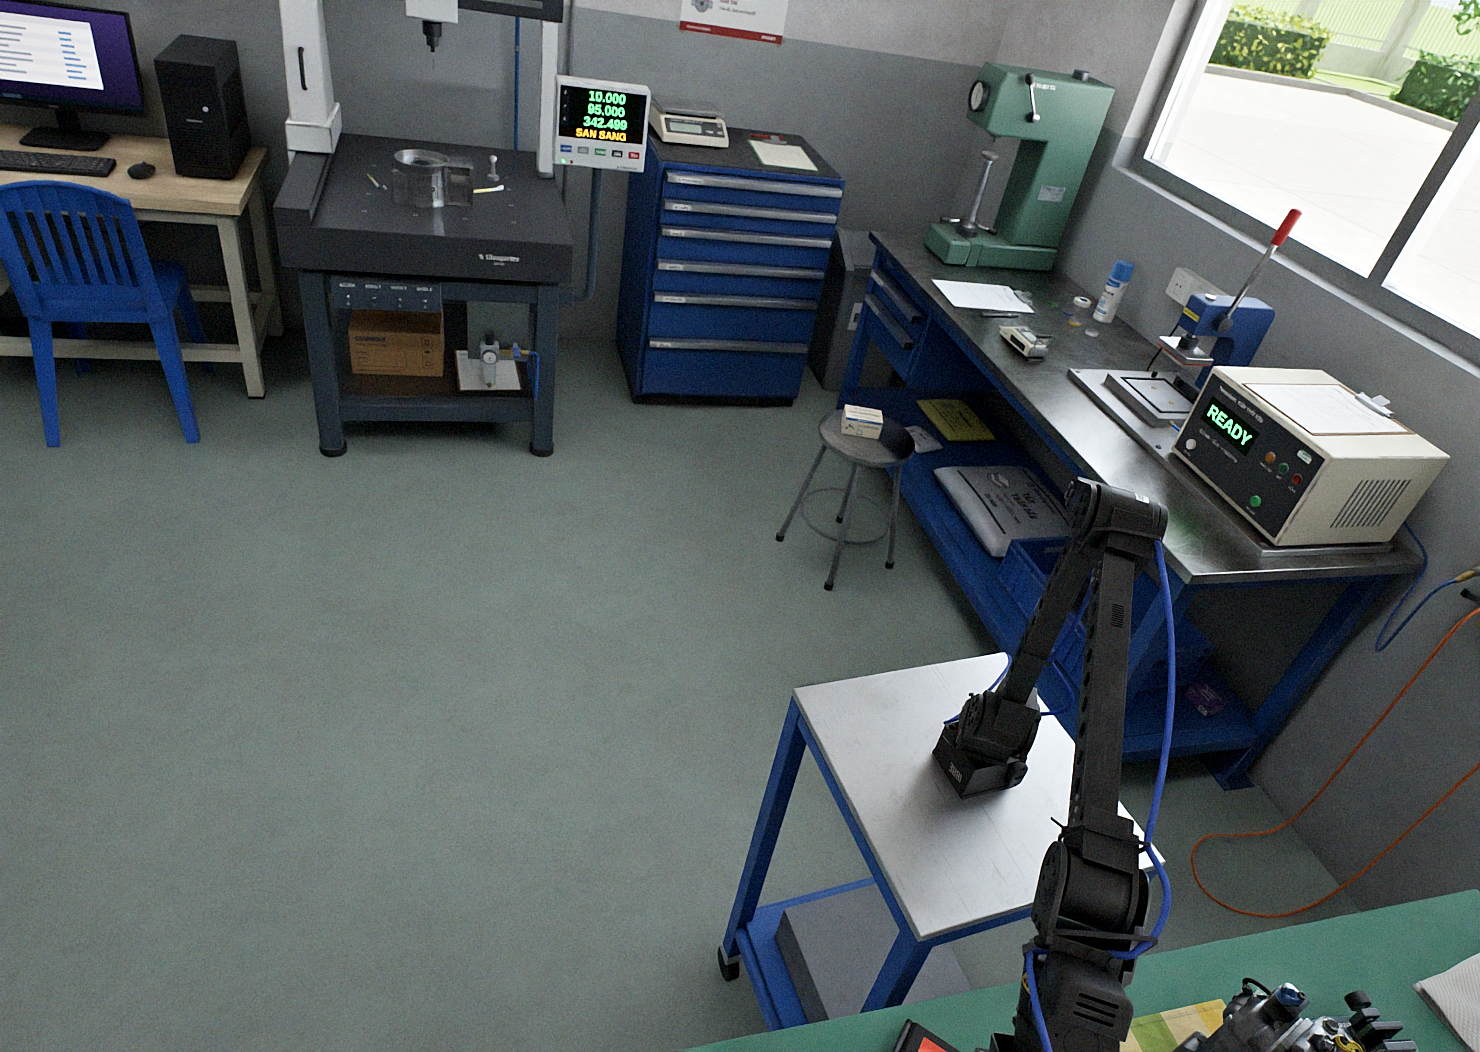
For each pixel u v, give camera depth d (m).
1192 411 2.267
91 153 3.042
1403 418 2.226
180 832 1.991
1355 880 2.372
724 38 3.560
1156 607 2.091
